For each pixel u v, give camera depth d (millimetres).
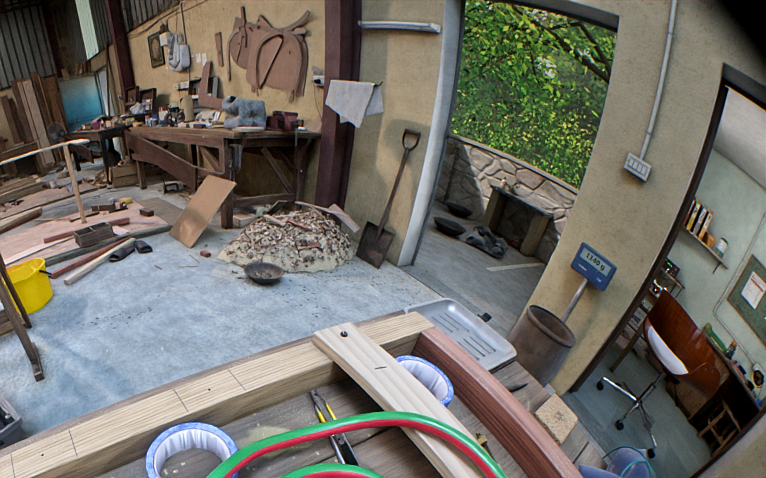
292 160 2232
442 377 369
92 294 2091
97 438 362
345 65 1207
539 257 2273
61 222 3029
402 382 338
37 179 4657
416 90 1004
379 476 320
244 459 321
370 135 1526
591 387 1226
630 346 1036
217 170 2214
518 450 315
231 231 2492
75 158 5206
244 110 1679
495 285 1882
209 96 2490
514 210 2253
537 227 1965
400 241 1865
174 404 375
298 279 1949
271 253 1971
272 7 1212
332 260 1982
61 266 2451
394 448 361
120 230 2553
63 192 4132
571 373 1090
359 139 1624
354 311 1714
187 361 1596
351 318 1678
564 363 1115
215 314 1793
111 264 2331
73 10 3520
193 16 1837
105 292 2082
